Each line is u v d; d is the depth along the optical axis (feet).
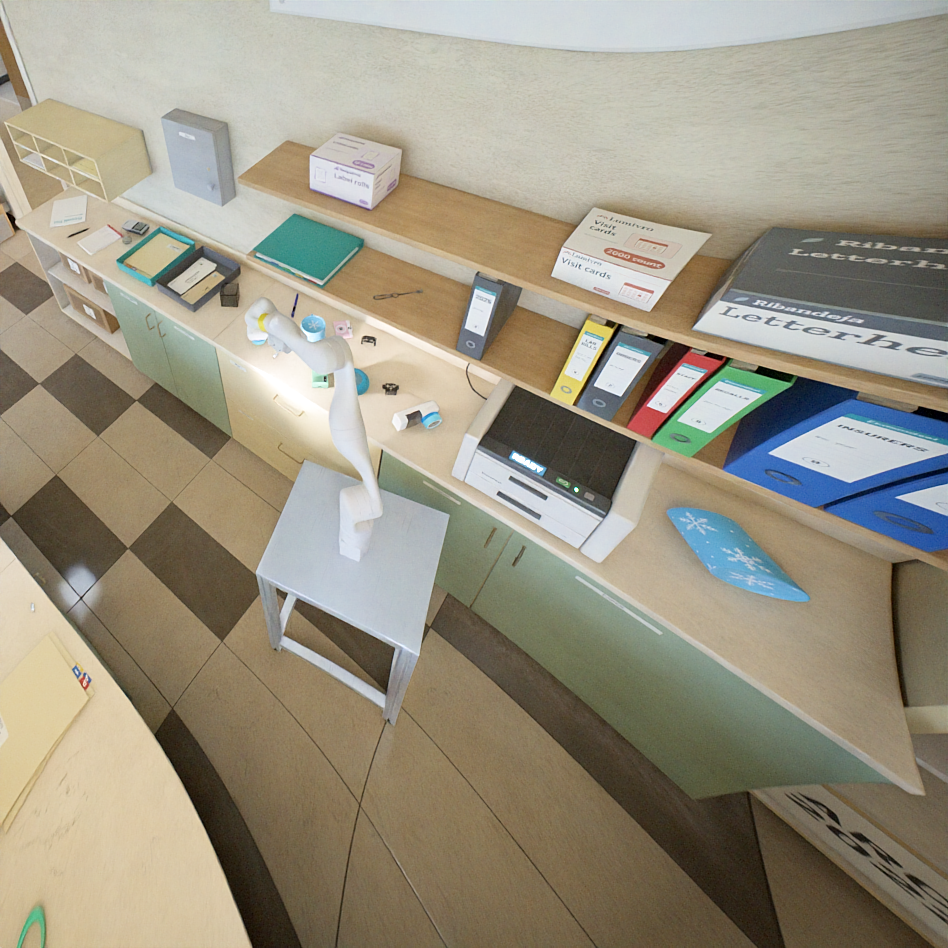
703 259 4.410
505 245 4.855
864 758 4.663
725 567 4.949
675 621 4.916
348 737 6.771
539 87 4.475
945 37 3.562
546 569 5.597
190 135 7.522
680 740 5.892
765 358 3.784
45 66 9.783
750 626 4.939
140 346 10.217
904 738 4.707
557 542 5.300
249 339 7.773
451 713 6.825
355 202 5.578
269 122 6.809
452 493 5.961
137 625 7.972
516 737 6.708
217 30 6.534
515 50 4.440
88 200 11.110
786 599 5.007
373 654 7.270
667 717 5.798
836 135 3.825
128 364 11.638
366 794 6.511
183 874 4.668
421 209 5.396
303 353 4.960
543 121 4.603
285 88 6.331
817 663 4.858
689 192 4.257
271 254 6.847
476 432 5.329
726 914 6.317
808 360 3.758
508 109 4.747
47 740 5.202
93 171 8.830
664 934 6.224
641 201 4.463
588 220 4.453
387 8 4.906
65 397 11.265
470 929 6.145
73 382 11.519
